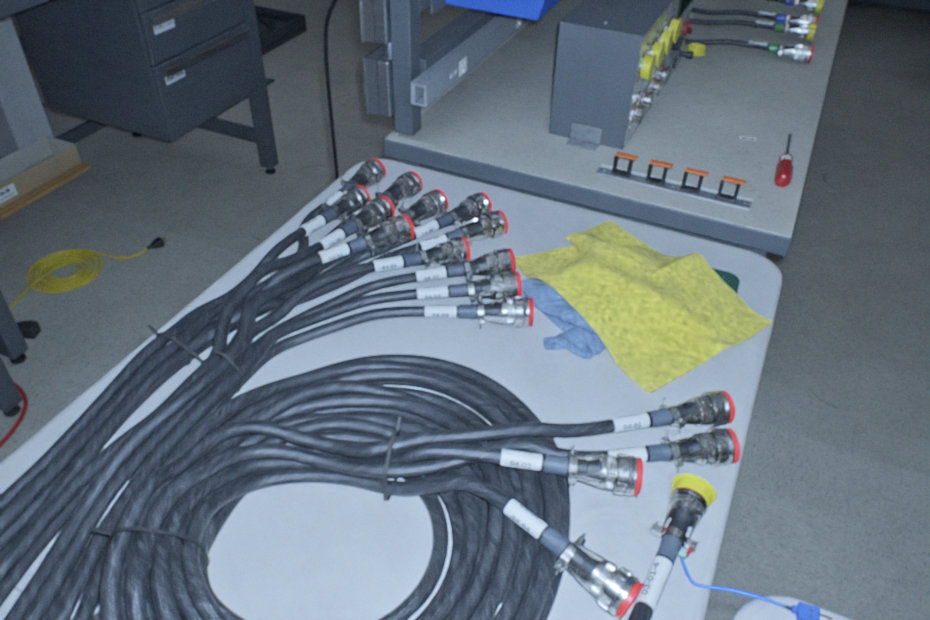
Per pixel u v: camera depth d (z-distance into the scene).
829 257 2.448
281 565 0.754
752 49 1.836
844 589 1.550
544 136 1.470
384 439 0.860
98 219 2.550
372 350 0.996
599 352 0.988
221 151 2.926
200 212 2.593
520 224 1.232
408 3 1.298
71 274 2.316
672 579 0.749
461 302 1.076
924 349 2.115
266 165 2.765
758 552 1.613
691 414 0.873
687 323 1.007
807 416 1.914
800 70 1.741
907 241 2.525
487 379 0.937
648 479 0.842
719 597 1.532
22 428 1.844
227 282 1.102
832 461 1.805
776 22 1.985
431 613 0.686
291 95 3.325
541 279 1.063
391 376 0.923
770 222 1.248
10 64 2.522
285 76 3.481
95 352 2.053
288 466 0.824
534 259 1.151
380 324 1.036
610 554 0.769
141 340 2.093
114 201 2.638
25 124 2.635
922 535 1.651
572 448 0.808
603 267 1.045
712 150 1.437
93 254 2.385
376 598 0.728
